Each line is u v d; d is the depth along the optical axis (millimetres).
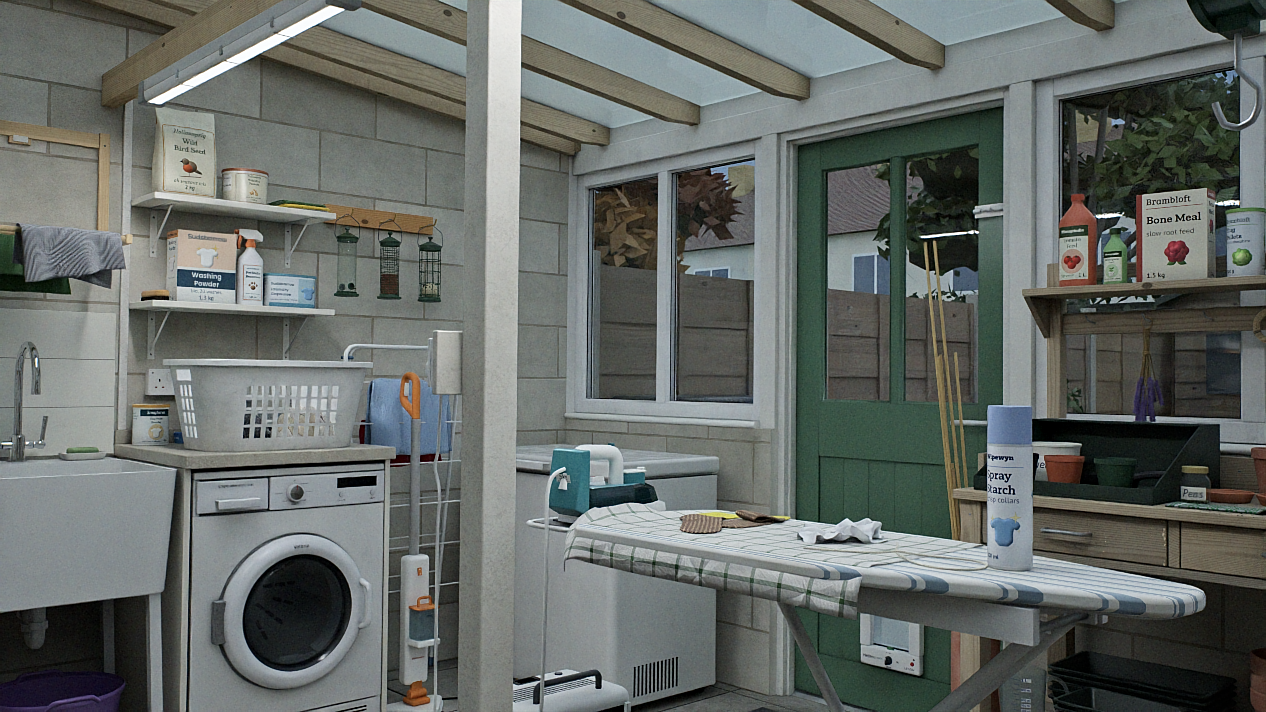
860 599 1485
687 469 3750
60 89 3354
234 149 3724
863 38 3175
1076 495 2472
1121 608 1254
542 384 4623
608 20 3199
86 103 3404
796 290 3897
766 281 3912
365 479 3375
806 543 1632
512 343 1859
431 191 4259
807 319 3864
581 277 4724
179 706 2995
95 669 3404
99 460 3300
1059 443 2832
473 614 1826
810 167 3871
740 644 3935
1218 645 2749
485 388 1820
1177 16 2879
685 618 3736
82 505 2825
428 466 4236
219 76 3692
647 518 1887
